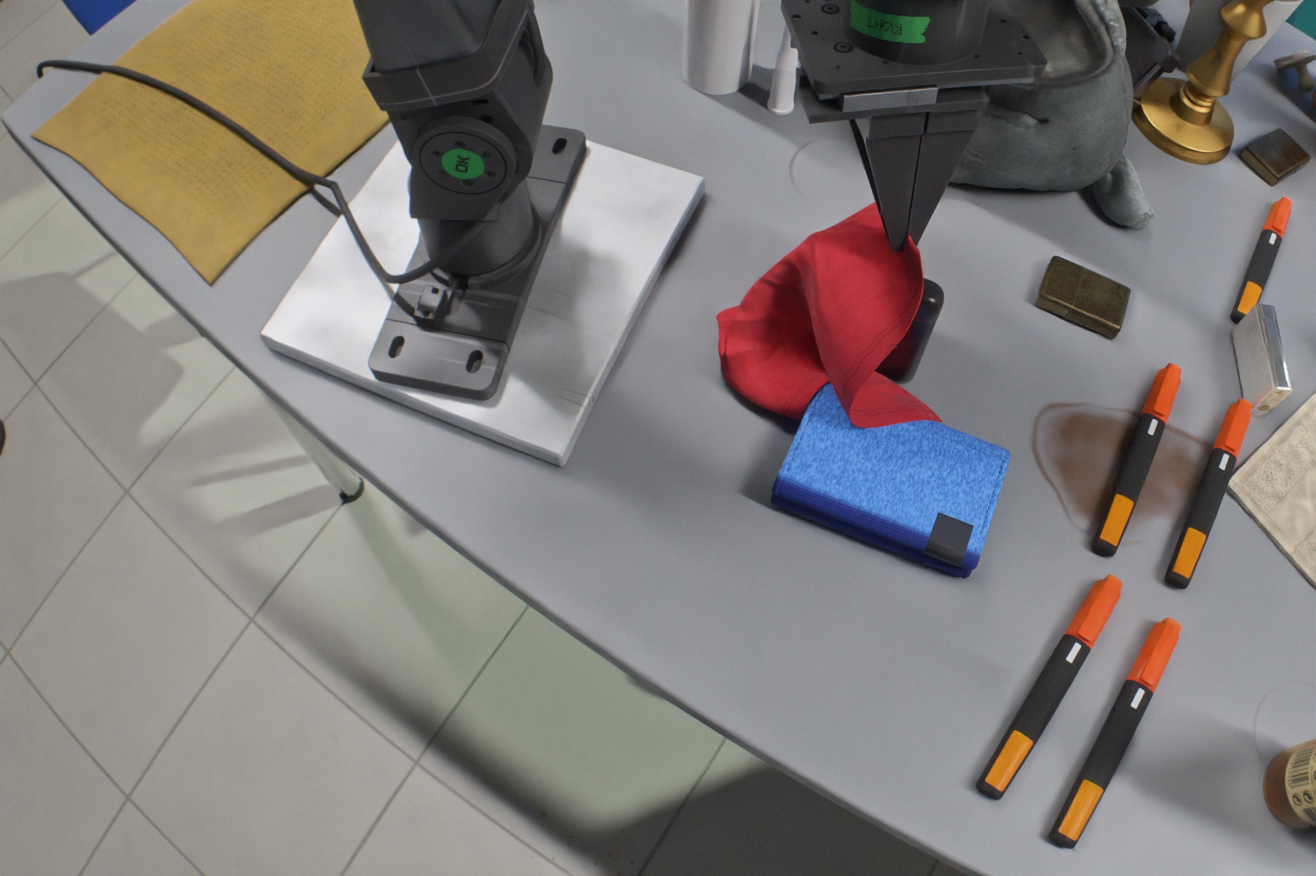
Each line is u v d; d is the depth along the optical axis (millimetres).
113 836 768
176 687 888
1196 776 471
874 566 482
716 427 495
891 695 452
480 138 369
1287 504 567
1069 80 518
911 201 433
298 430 906
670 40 625
